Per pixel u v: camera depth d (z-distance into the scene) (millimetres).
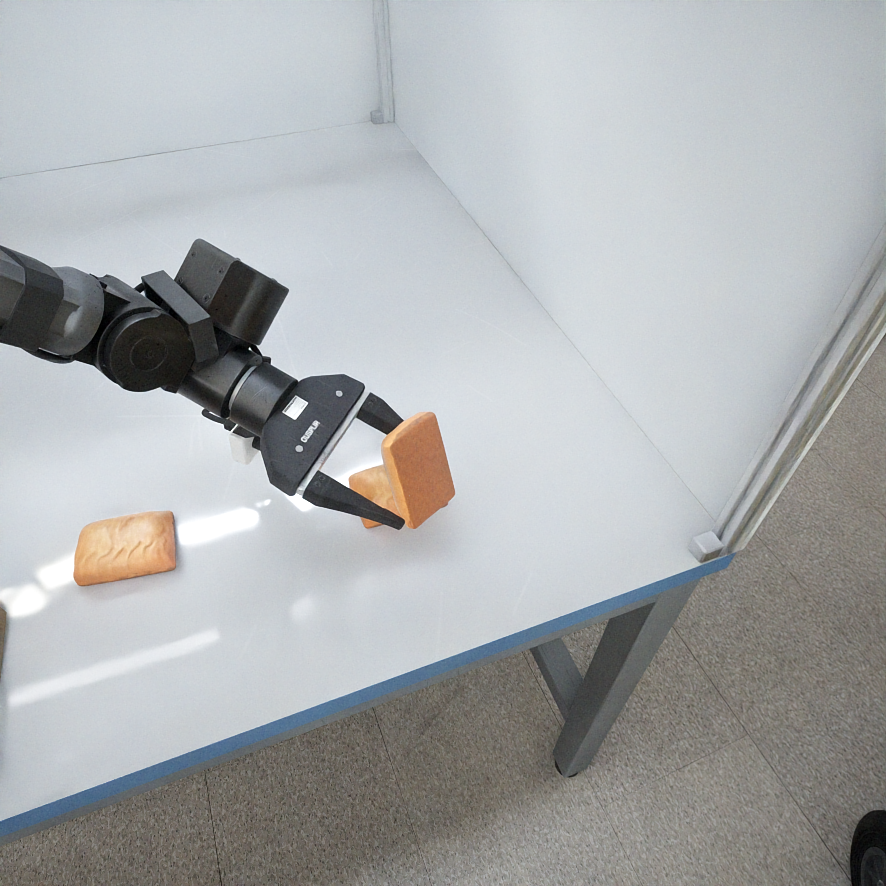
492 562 546
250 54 1032
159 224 930
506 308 788
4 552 556
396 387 694
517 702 1173
